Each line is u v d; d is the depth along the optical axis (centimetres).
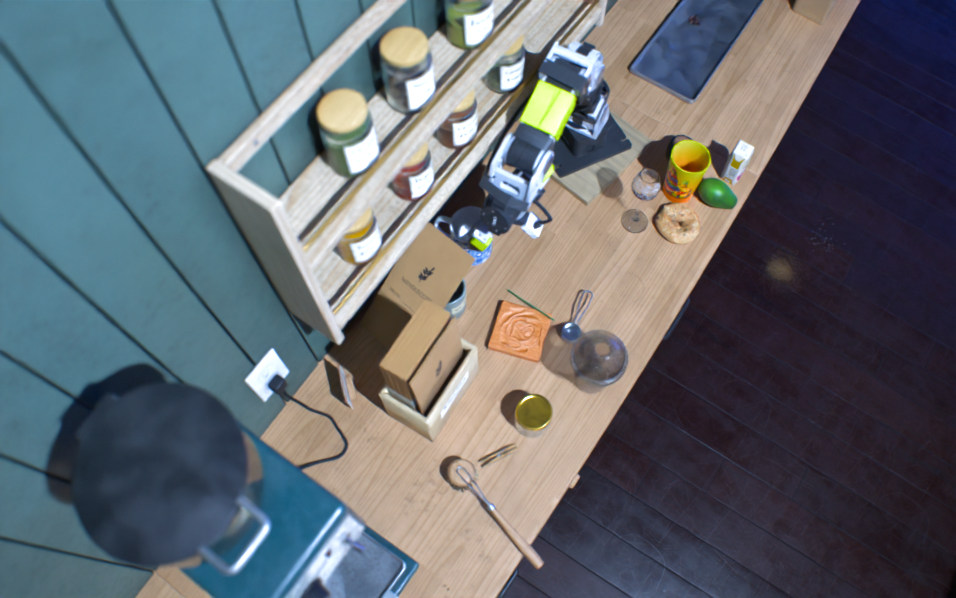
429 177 119.6
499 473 134.3
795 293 247.6
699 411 231.0
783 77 172.4
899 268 251.4
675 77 171.7
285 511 90.3
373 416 138.8
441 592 125.7
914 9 304.5
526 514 131.3
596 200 158.0
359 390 140.9
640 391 233.9
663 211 154.2
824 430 227.8
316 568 92.5
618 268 151.3
